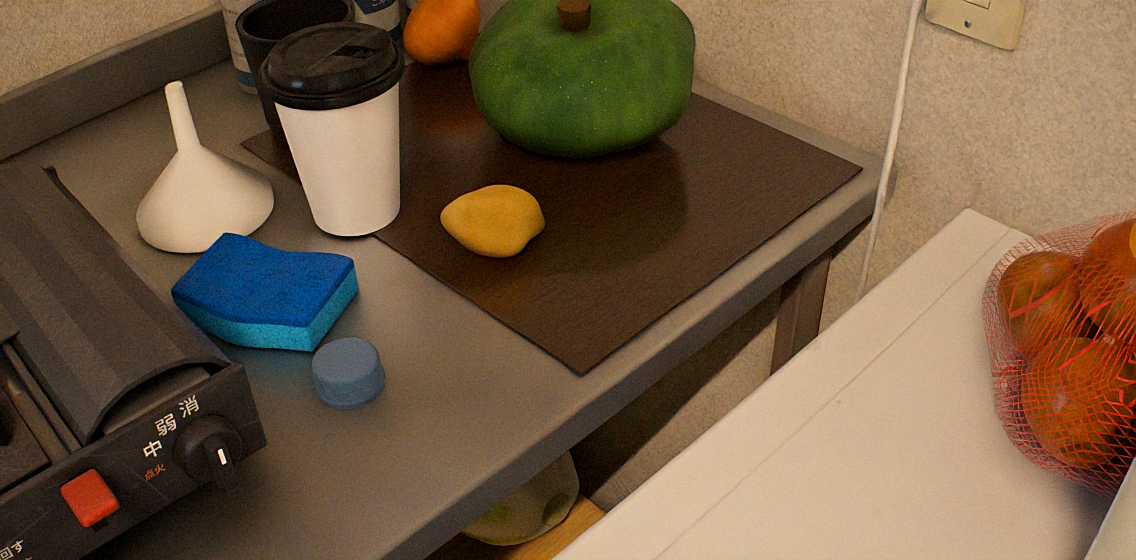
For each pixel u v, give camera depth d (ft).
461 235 2.222
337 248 2.358
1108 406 1.654
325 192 2.289
